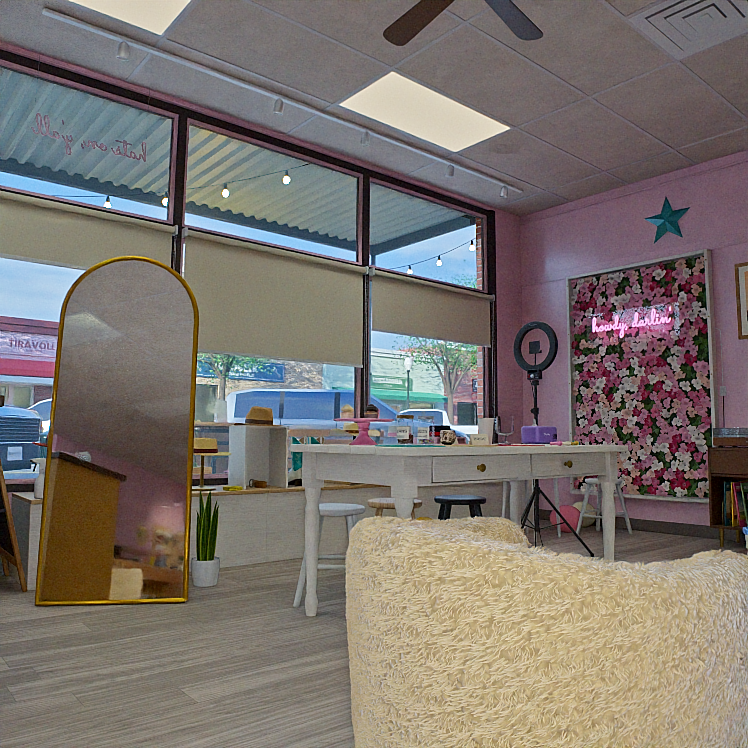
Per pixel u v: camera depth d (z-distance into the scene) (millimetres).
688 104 4391
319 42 3764
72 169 6267
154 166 6223
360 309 5326
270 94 4309
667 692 852
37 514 3264
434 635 929
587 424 5963
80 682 2029
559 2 3370
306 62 3974
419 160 5409
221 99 4424
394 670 980
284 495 4203
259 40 3744
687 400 5250
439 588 932
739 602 930
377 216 7669
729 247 5122
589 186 5912
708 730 877
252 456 4461
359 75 4119
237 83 4169
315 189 6803
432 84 4217
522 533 1495
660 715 851
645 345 5572
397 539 1014
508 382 6453
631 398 5638
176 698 1928
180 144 4432
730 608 913
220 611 2917
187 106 4456
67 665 2177
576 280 6141
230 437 4375
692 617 877
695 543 4847
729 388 5053
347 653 2371
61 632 2543
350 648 1133
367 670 1050
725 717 891
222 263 4562
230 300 4578
